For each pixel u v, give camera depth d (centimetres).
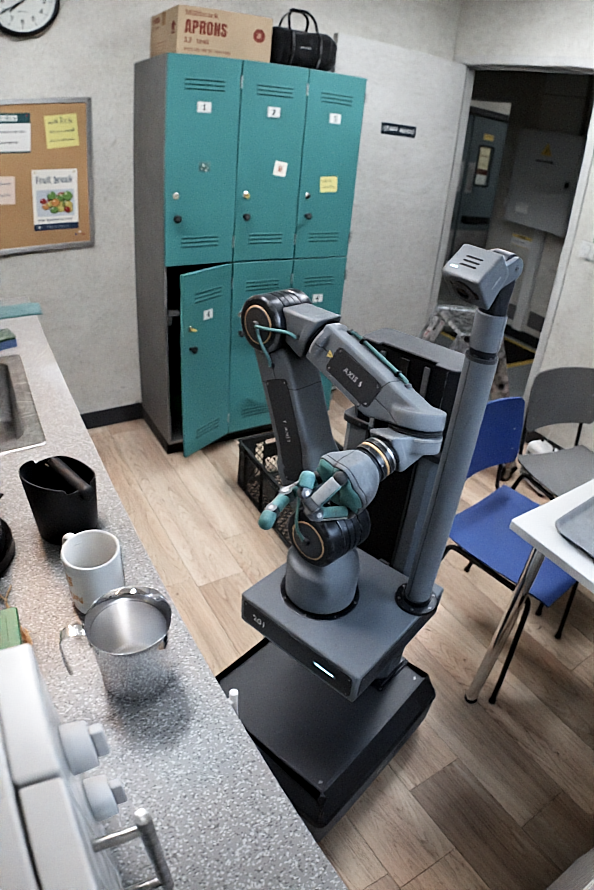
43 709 32.5
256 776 54.7
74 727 36.9
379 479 75.6
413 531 112.1
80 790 37.4
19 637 57.9
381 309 338.8
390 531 116.3
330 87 215.0
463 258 72.6
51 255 232.7
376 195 295.4
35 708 32.3
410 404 78.1
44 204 218.8
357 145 236.2
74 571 66.8
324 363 85.6
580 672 173.7
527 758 145.4
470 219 735.2
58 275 238.9
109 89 209.5
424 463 104.4
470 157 685.6
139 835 31.1
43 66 190.4
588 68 221.8
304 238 246.7
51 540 82.2
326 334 84.4
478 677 156.3
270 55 210.6
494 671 173.8
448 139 301.2
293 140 219.5
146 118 206.6
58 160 212.8
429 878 114.8
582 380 204.9
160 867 35.2
